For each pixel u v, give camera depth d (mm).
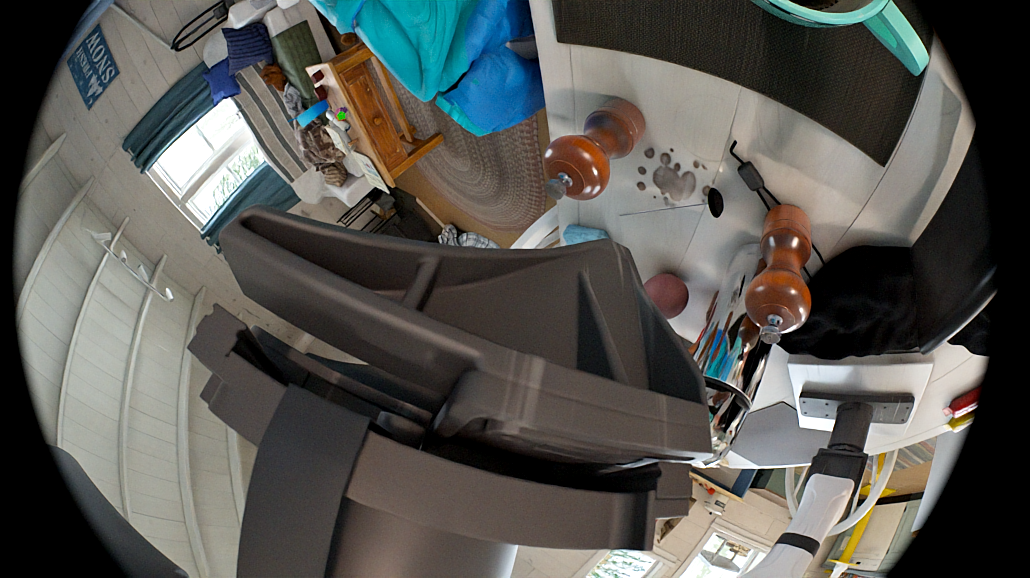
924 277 56
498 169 1784
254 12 1052
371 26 192
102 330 818
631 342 76
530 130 1353
